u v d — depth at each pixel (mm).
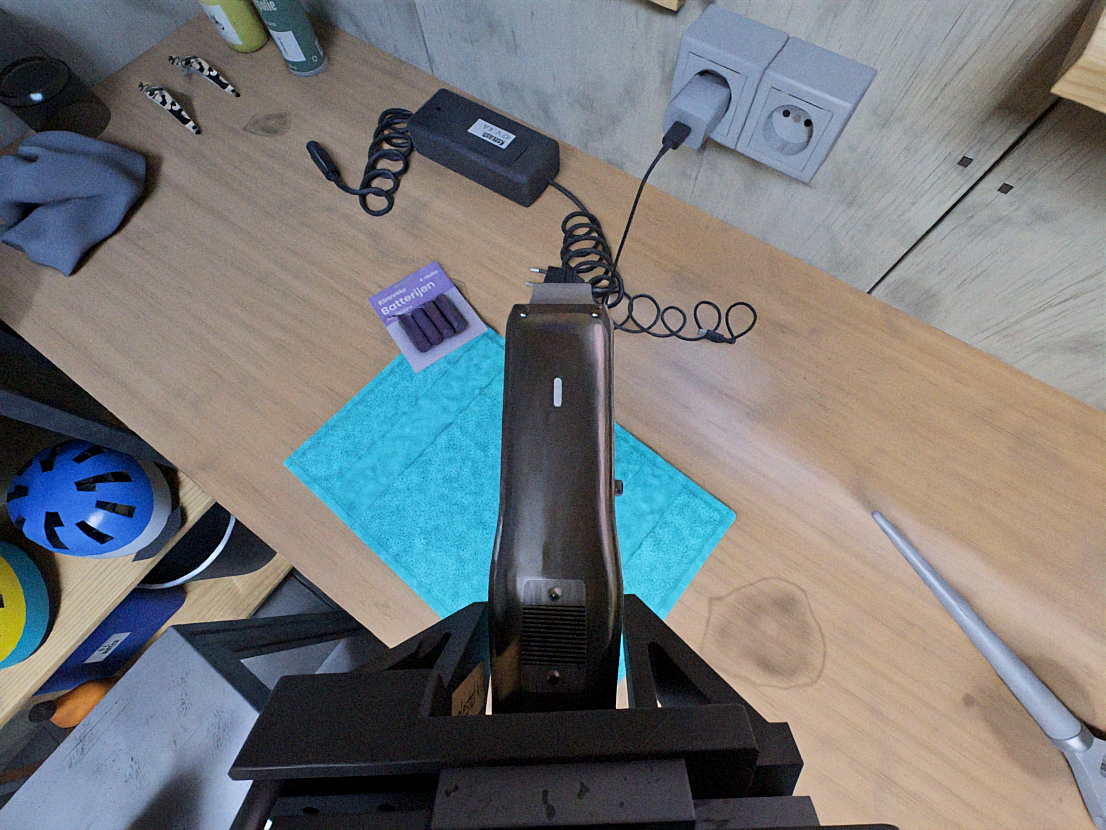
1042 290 397
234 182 556
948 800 345
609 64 463
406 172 559
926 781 349
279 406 457
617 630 123
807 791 348
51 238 492
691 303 493
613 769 75
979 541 407
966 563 401
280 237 528
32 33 552
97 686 907
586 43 459
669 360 470
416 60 616
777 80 346
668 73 436
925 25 311
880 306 489
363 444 439
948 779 349
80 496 684
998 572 399
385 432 443
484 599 392
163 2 629
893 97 351
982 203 372
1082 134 308
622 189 546
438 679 89
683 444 440
